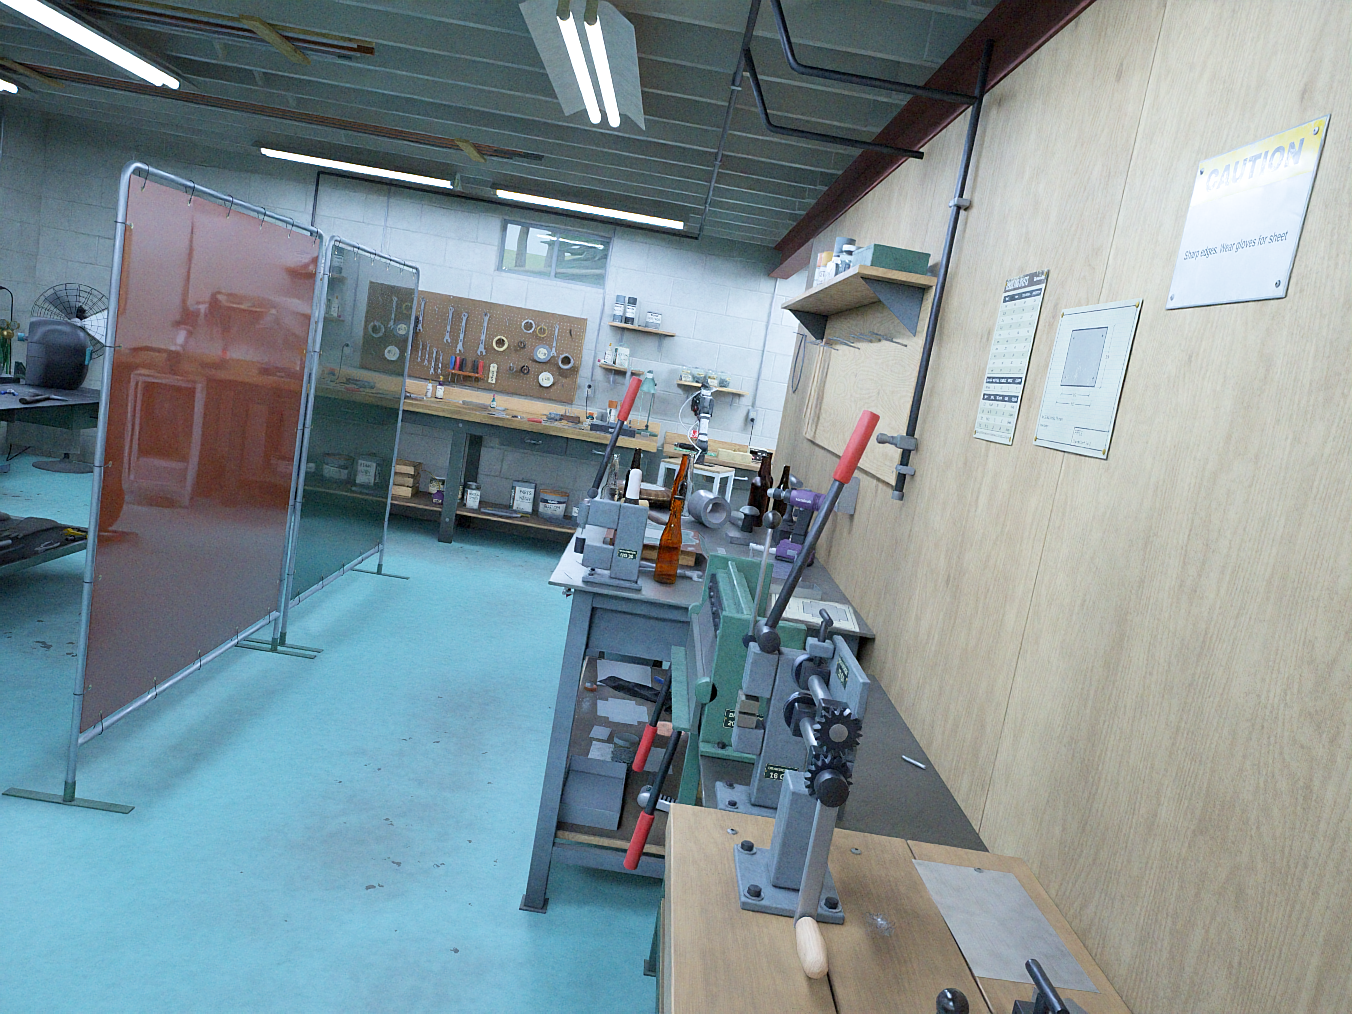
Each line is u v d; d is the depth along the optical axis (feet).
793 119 13.023
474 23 10.324
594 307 24.093
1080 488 4.761
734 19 9.071
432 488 23.825
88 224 23.751
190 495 10.549
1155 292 4.338
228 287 10.622
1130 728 3.939
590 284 24.368
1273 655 3.151
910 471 7.767
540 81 12.938
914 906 4.065
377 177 23.635
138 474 9.405
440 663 14.559
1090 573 4.508
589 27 8.877
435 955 7.842
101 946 7.286
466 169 20.779
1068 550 4.779
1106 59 5.326
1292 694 3.032
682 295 24.064
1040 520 5.175
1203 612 3.573
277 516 13.160
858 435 4.831
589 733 11.119
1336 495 2.986
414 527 23.658
